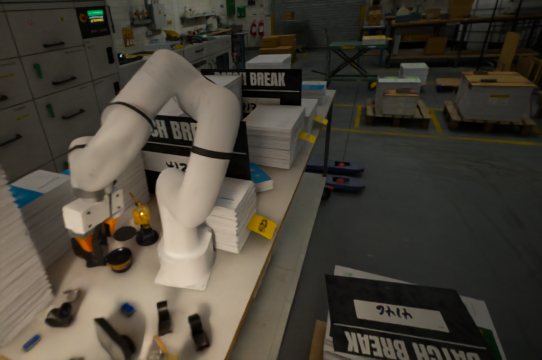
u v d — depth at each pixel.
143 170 1.059
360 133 3.650
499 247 1.916
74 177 0.521
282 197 1.050
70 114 2.732
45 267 0.841
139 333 0.647
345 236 2.115
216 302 0.699
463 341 0.916
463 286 1.690
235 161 0.887
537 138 3.157
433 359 0.878
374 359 0.909
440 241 1.999
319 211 2.388
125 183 0.980
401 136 3.477
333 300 1.072
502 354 0.878
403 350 0.905
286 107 1.394
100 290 0.758
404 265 1.849
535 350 1.377
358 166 2.806
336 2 9.304
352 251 1.985
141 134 0.534
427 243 1.992
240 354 1.263
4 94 2.208
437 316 0.989
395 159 3.016
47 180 0.880
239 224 0.803
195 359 0.589
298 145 1.342
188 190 0.563
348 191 2.596
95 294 0.748
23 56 2.300
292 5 9.853
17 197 0.807
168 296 0.725
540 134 3.231
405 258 1.896
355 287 1.111
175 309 0.692
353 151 3.248
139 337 0.639
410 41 8.386
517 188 2.437
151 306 0.704
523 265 1.784
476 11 6.567
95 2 2.832
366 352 0.908
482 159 2.876
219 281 0.752
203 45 4.788
